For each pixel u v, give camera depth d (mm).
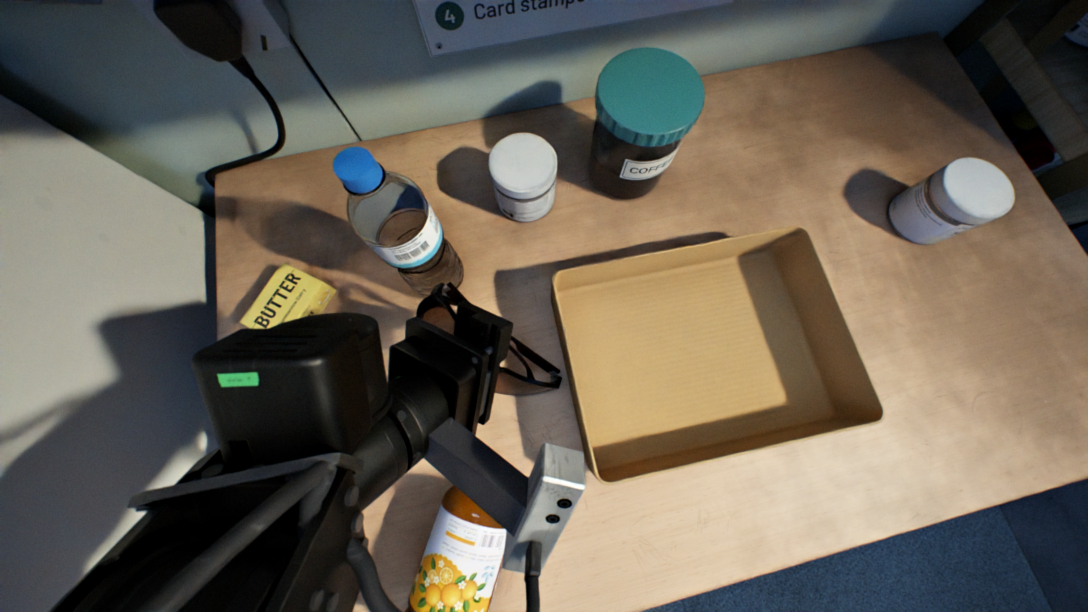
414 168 474
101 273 351
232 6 287
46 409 290
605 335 417
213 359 147
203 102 389
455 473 235
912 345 421
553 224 456
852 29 506
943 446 393
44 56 319
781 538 369
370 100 434
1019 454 392
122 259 373
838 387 384
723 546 366
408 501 374
